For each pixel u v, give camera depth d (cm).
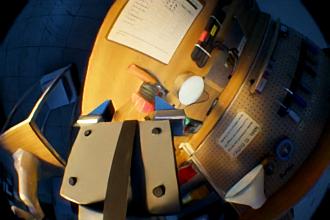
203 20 30.3
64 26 48.6
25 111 59.8
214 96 64.6
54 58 61.6
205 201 67.4
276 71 37.7
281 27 22.8
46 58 55.1
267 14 29.2
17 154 14.9
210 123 72.2
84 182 5.2
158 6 21.7
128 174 5.4
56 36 49.5
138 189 5.3
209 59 44.3
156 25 25.9
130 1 17.7
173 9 23.9
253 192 18.8
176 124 10.8
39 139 23.4
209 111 69.8
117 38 23.7
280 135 36.5
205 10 27.4
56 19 37.3
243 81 55.8
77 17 50.9
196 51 36.3
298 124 27.6
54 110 89.9
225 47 38.3
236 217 42.8
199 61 40.3
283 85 35.1
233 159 57.4
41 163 27.6
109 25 20.5
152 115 49.2
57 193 114.8
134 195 5.1
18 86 40.2
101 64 26.5
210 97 63.0
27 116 64.3
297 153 25.7
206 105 66.1
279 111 37.7
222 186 59.4
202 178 73.7
